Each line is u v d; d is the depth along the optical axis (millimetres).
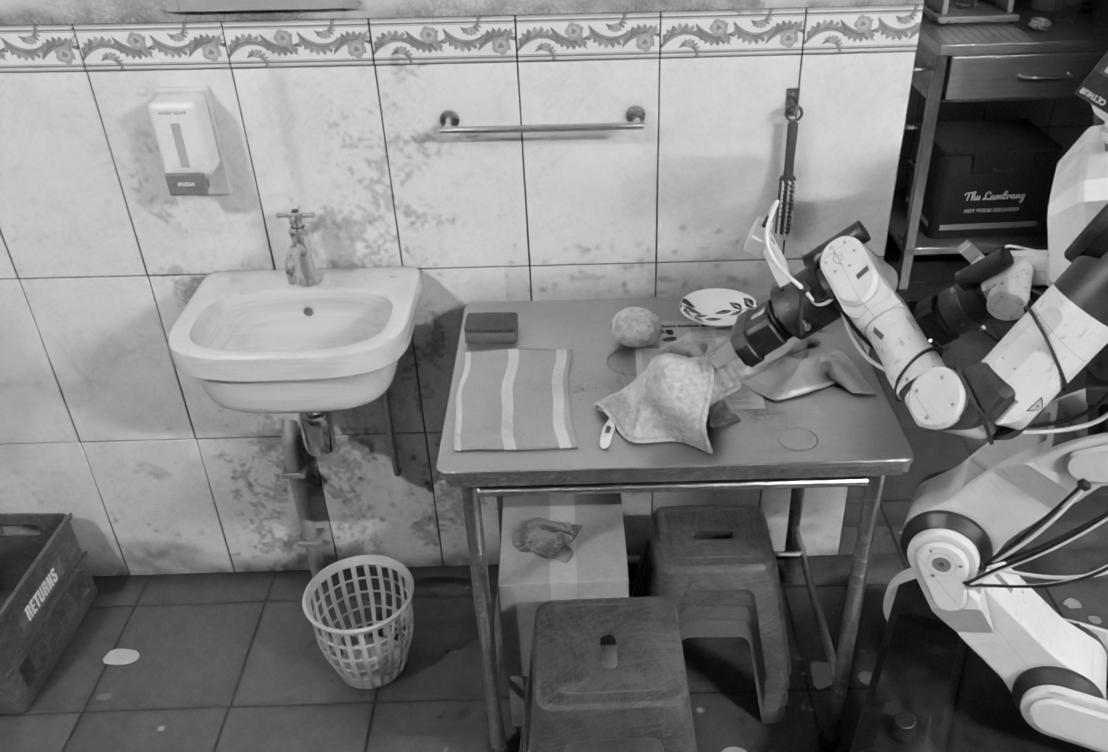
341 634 1991
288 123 1831
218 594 2375
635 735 1565
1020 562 1565
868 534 1673
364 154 1866
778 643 1936
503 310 1973
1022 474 1524
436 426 2208
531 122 1838
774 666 1956
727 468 1552
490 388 1734
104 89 1792
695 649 2204
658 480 1566
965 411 1217
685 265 2004
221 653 2223
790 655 2185
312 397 1781
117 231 1941
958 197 3429
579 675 1592
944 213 3459
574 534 1880
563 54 1769
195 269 1988
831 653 1957
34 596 2125
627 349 1840
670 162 1885
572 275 2011
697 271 2012
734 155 1880
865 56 1784
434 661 2191
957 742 1792
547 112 1828
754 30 1753
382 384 1819
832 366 1719
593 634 1663
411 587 2071
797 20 1745
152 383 2133
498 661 1959
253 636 2266
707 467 1550
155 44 1748
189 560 2410
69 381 2126
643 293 2036
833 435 1607
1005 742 1790
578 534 1884
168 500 2308
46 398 2149
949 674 1891
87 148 1850
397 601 2344
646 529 2385
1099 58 3092
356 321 1940
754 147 1872
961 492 1605
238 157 1865
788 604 2312
